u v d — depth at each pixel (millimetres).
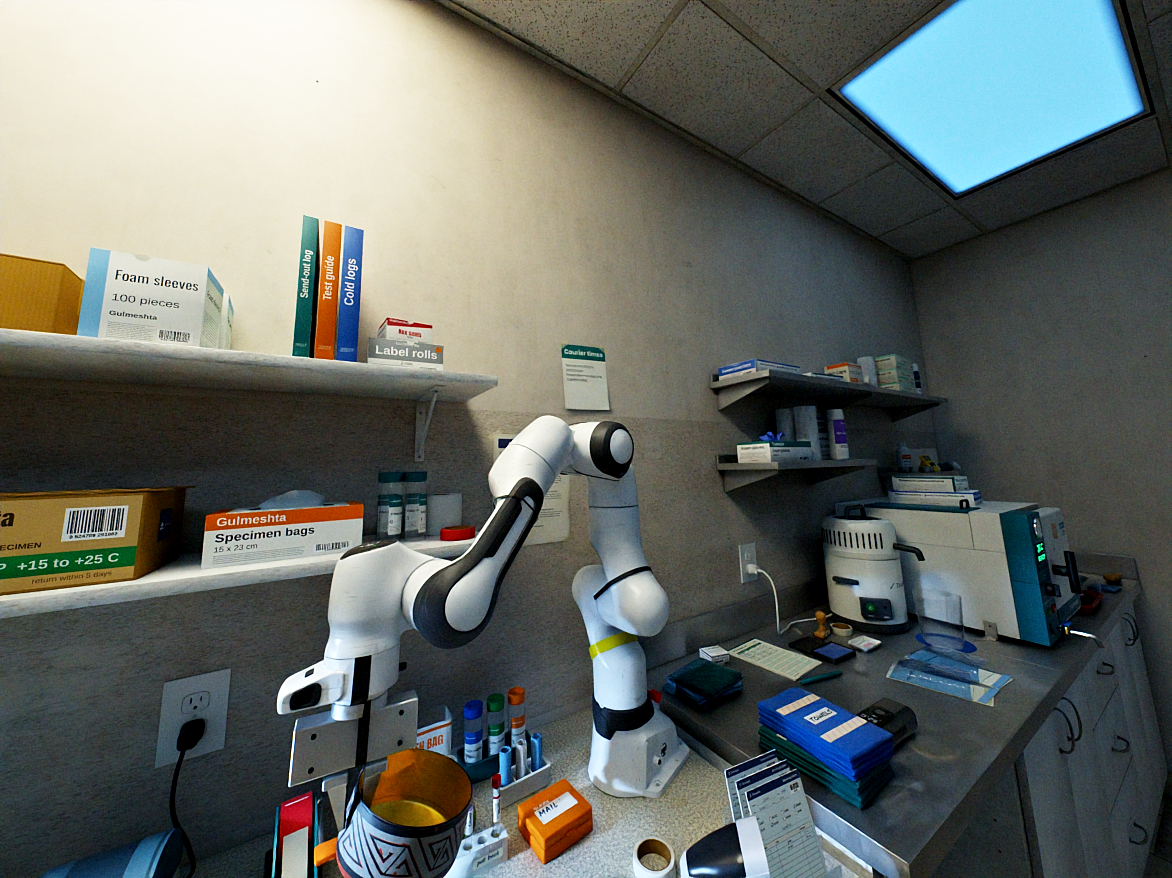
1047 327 2117
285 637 757
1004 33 1234
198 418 736
